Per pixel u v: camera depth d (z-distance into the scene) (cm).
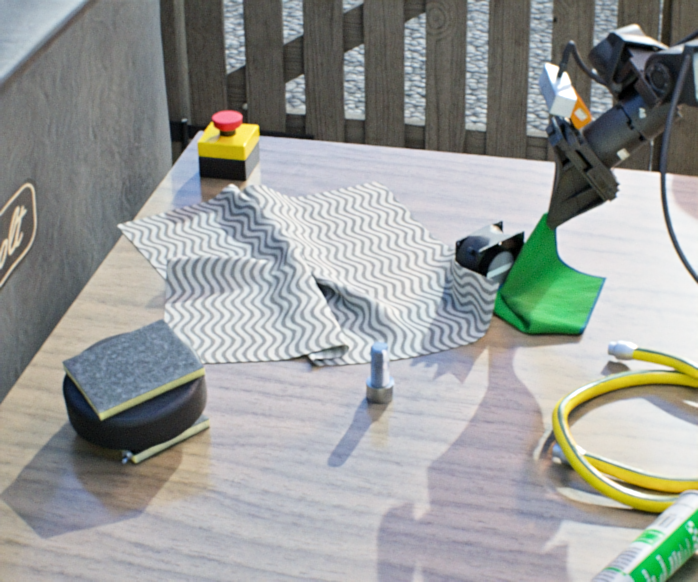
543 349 183.5
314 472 164.6
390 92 347.4
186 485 163.0
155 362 167.9
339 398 175.9
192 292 195.2
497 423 171.3
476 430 170.3
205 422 170.8
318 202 214.8
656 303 191.7
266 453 167.5
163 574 151.1
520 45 334.4
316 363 181.3
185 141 364.0
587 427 170.4
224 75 355.1
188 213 212.8
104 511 159.4
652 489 160.9
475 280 187.0
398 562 152.2
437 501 160.1
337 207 213.5
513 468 164.5
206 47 352.6
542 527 156.2
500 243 204.8
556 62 334.4
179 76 358.6
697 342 184.2
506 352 183.1
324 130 356.1
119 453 167.7
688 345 183.7
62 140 201.6
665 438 168.3
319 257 201.1
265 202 209.8
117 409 163.6
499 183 219.1
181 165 225.4
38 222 198.6
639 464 164.5
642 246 203.6
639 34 181.5
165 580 150.4
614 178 182.6
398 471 164.5
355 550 153.8
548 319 186.1
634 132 180.8
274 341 185.7
